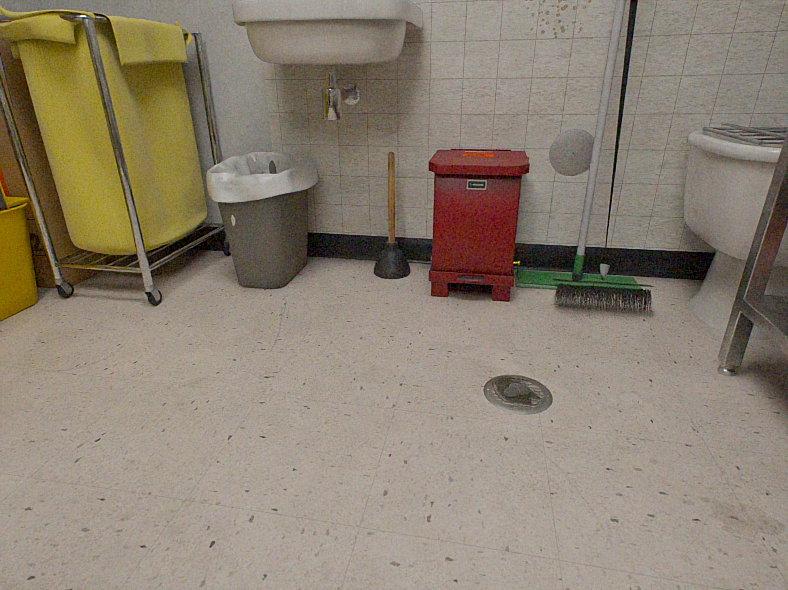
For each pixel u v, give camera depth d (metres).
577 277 1.662
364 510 0.818
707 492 0.852
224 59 1.733
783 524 0.795
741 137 1.219
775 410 1.057
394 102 1.675
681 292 1.618
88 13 1.262
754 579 0.710
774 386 1.136
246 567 0.727
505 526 0.788
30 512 0.825
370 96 1.683
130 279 1.754
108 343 1.336
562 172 1.659
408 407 1.068
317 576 0.713
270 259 1.609
